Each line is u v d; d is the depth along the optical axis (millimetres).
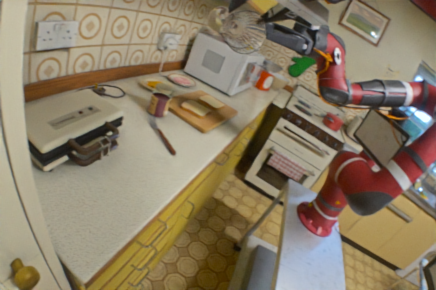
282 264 685
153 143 670
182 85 1152
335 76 557
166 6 931
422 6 198
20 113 129
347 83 563
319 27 468
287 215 908
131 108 781
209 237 1520
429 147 471
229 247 1510
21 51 106
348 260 1792
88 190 439
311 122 1660
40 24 453
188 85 1145
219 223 1663
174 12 1009
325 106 2061
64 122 448
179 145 715
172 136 741
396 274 1807
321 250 801
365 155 741
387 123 680
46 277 244
